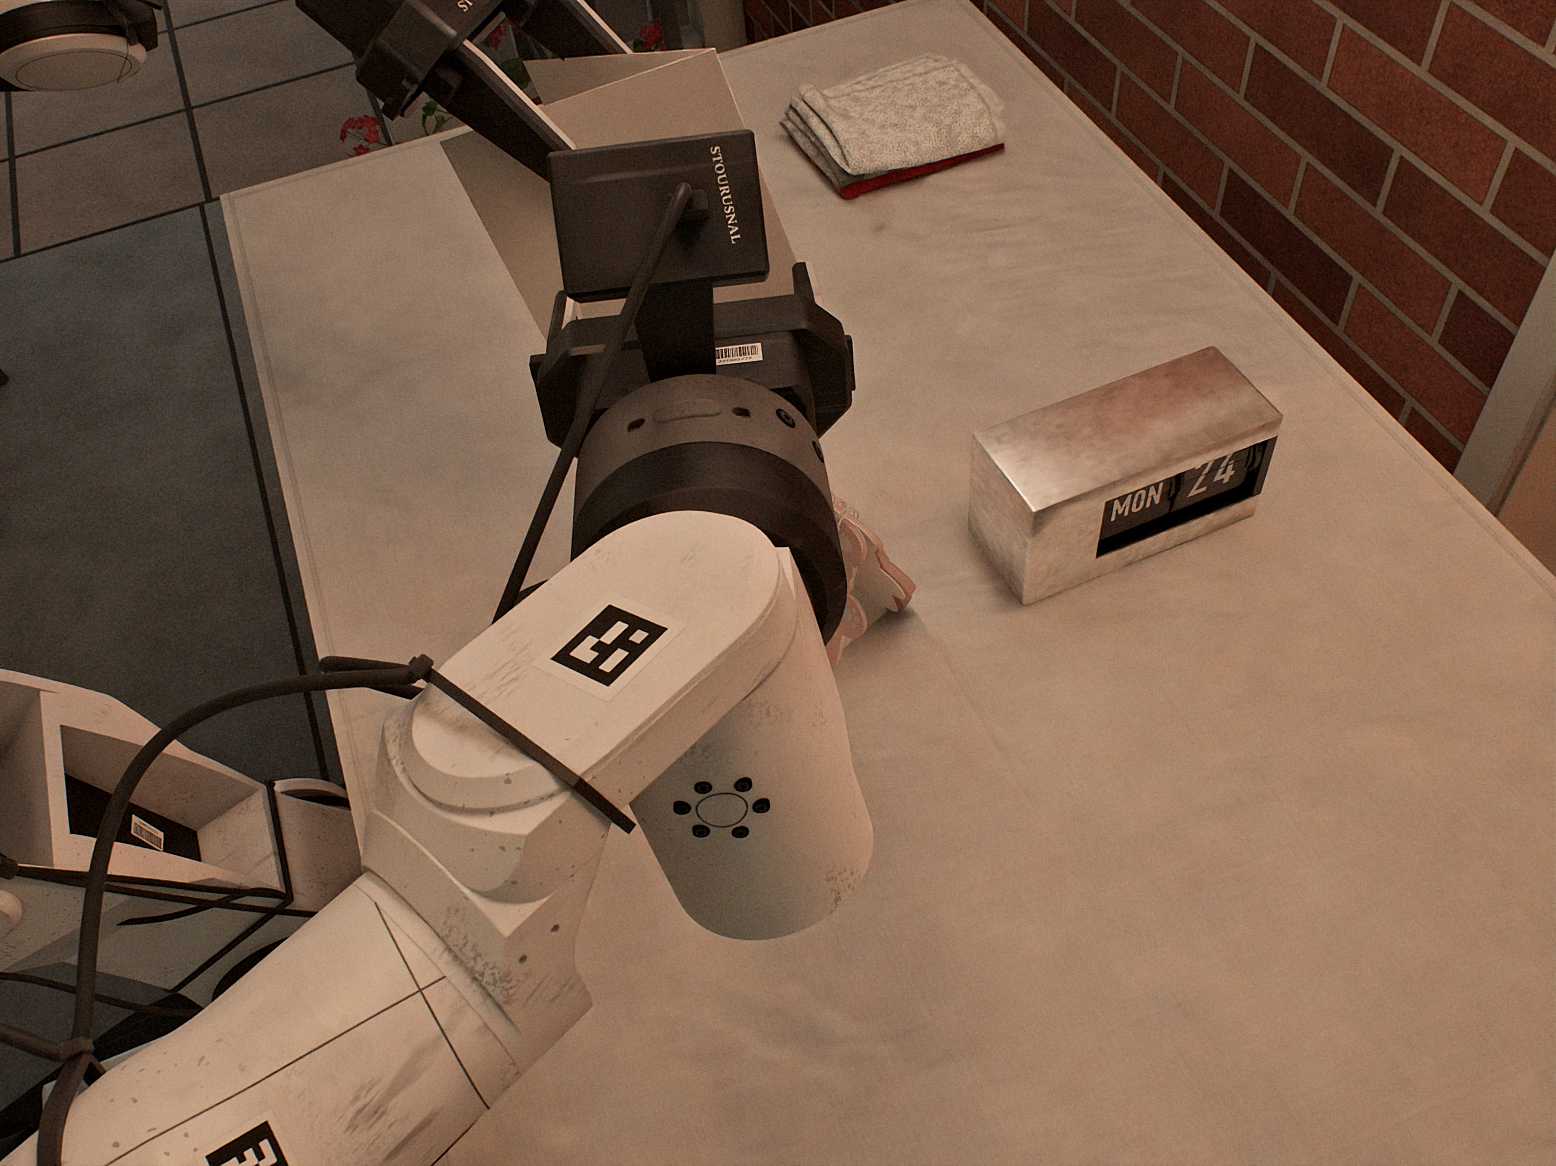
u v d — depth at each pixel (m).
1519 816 0.769
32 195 2.725
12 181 2.766
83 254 2.581
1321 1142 0.670
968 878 0.775
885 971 0.744
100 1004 1.615
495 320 1.125
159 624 1.981
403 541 0.977
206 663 1.928
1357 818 0.777
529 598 0.361
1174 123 1.422
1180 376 0.879
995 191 1.175
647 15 2.959
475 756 0.320
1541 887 0.742
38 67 0.736
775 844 0.376
